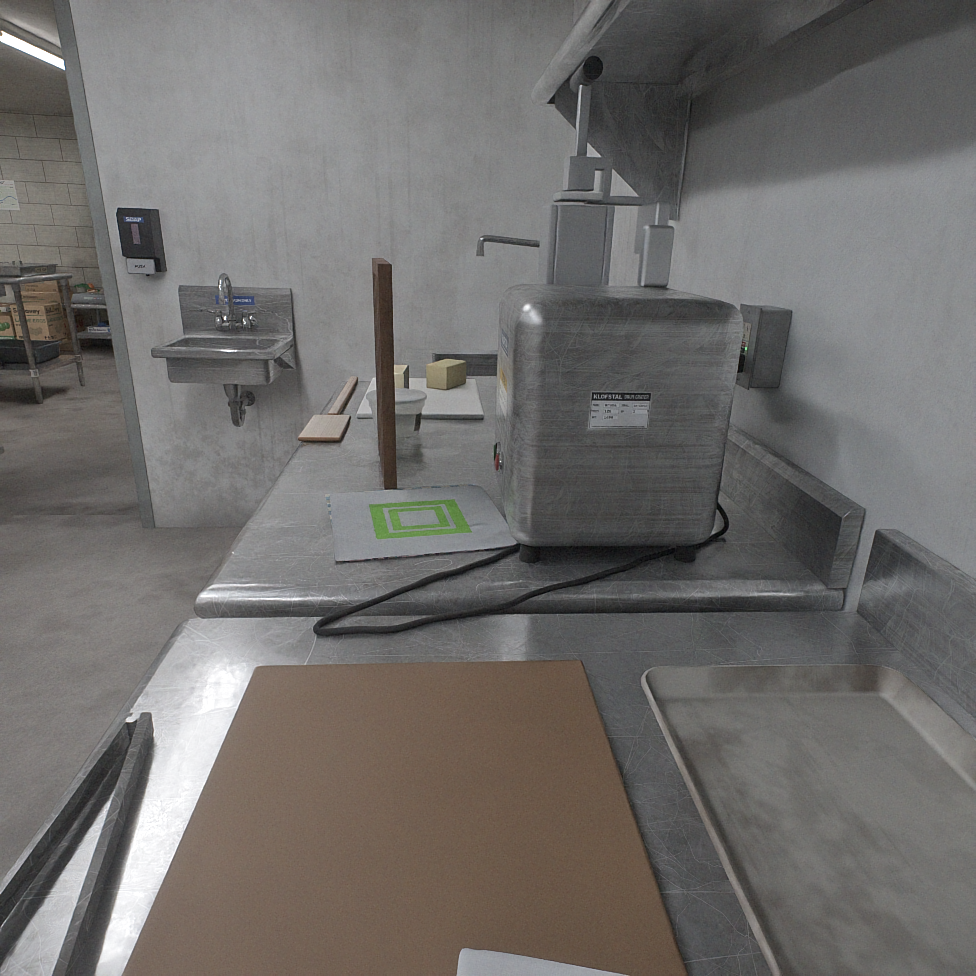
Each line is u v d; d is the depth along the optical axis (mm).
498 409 993
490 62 2604
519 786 499
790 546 918
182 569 2765
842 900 436
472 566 847
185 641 687
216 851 443
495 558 869
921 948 410
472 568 850
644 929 401
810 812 501
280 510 1012
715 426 806
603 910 411
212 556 2880
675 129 1386
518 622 735
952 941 415
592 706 586
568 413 787
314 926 397
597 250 1019
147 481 3059
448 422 1512
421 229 2785
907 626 693
